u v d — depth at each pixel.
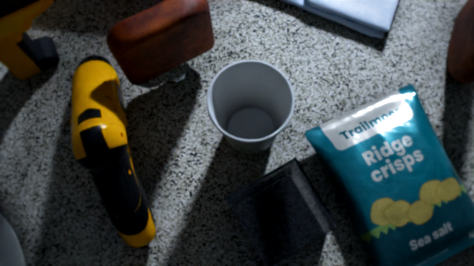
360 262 0.547
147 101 0.601
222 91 0.520
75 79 0.544
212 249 0.556
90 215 0.570
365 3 0.606
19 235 0.566
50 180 0.581
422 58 0.603
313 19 0.620
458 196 0.525
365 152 0.539
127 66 0.509
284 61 0.608
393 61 0.603
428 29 0.612
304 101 0.594
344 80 0.599
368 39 0.611
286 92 0.498
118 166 0.492
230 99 0.550
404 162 0.529
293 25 0.619
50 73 0.615
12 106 0.606
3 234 0.552
